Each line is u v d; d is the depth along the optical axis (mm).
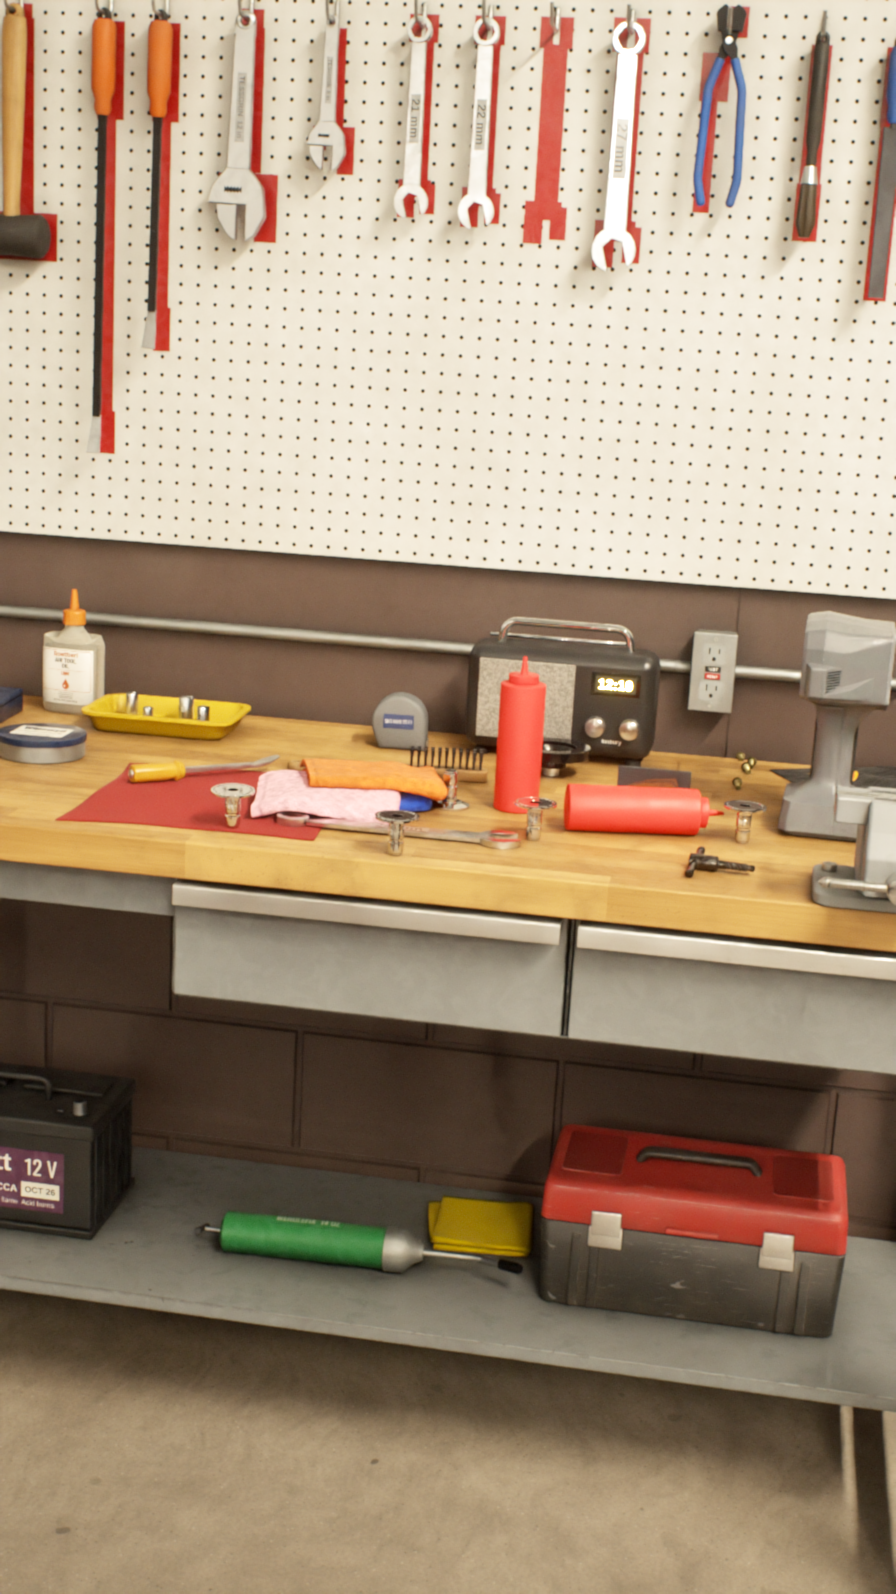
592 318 2704
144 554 2908
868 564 2716
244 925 2248
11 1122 2722
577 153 2657
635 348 2703
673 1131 2970
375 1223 2842
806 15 2569
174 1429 2675
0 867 2305
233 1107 3086
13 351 2854
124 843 2222
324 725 2855
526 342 2726
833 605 2753
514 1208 2888
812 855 2298
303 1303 2605
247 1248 2707
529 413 2748
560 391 2733
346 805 2320
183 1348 2881
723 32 2558
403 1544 2454
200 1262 2699
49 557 2934
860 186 2605
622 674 2656
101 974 3073
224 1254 2726
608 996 2193
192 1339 2908
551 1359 2522
